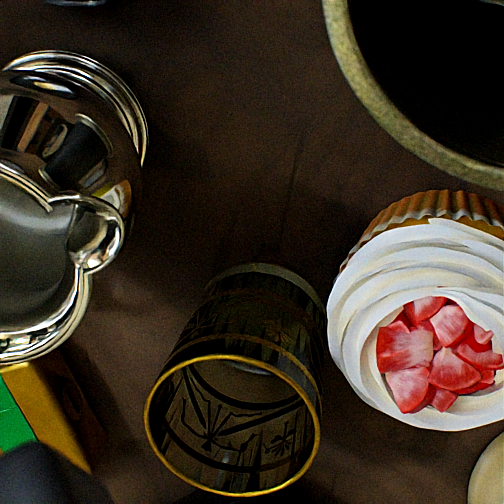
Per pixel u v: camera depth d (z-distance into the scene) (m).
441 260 0.340
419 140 0.236
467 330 0.338
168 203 0.390
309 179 0.378
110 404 0.433
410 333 0.347
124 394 0.430
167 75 0.369
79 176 0.323
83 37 0.367
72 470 0.145
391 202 0.378
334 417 0.421
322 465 0.431
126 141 0.338
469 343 0.343
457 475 0.425
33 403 0.409
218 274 0.398
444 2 0.328
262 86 0.366
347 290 0.350
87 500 0.144
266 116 0.370
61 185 0.318
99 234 0.308
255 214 0.387
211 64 0.365
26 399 0.409
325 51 0.358
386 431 0.420
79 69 0.363
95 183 0.327
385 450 0.424
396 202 0.376
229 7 0.356
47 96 0.328
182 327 0.412
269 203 0.385
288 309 0.372
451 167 0.238
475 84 0.277
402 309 0.349
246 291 0.376
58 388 0.413
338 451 0.427
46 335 0.318
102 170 0.328
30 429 0.414
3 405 0.411
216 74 0.366
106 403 0.433
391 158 0.371
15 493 0.138
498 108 0.267
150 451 0.440
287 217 0.386
